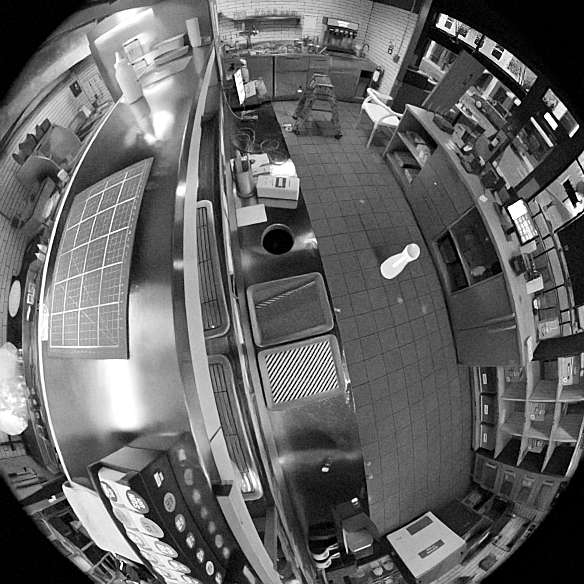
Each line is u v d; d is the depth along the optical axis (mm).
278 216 961
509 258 1014
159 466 128
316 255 915
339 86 2430
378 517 1193
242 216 952
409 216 2105
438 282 1901
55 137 858
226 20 1305
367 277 1873
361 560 800
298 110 2312
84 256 198
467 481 1208
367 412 1547
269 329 791
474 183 1198
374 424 1515
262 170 1005
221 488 153
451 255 1692
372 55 1910
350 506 605
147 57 534
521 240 877
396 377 1633
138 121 289
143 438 150
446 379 1623
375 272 1890
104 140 279
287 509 480
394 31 1177
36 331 728
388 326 1757
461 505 954
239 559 107
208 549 105
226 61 1739
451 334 1752
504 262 996
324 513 595
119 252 202
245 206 971
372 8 1086
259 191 942
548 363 1470
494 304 1144
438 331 1757
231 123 1171
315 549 470
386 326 1756
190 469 147
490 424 1213
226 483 167
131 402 160
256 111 1222
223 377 442
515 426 841
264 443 521
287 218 960
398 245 1987
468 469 1270
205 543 110
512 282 957
